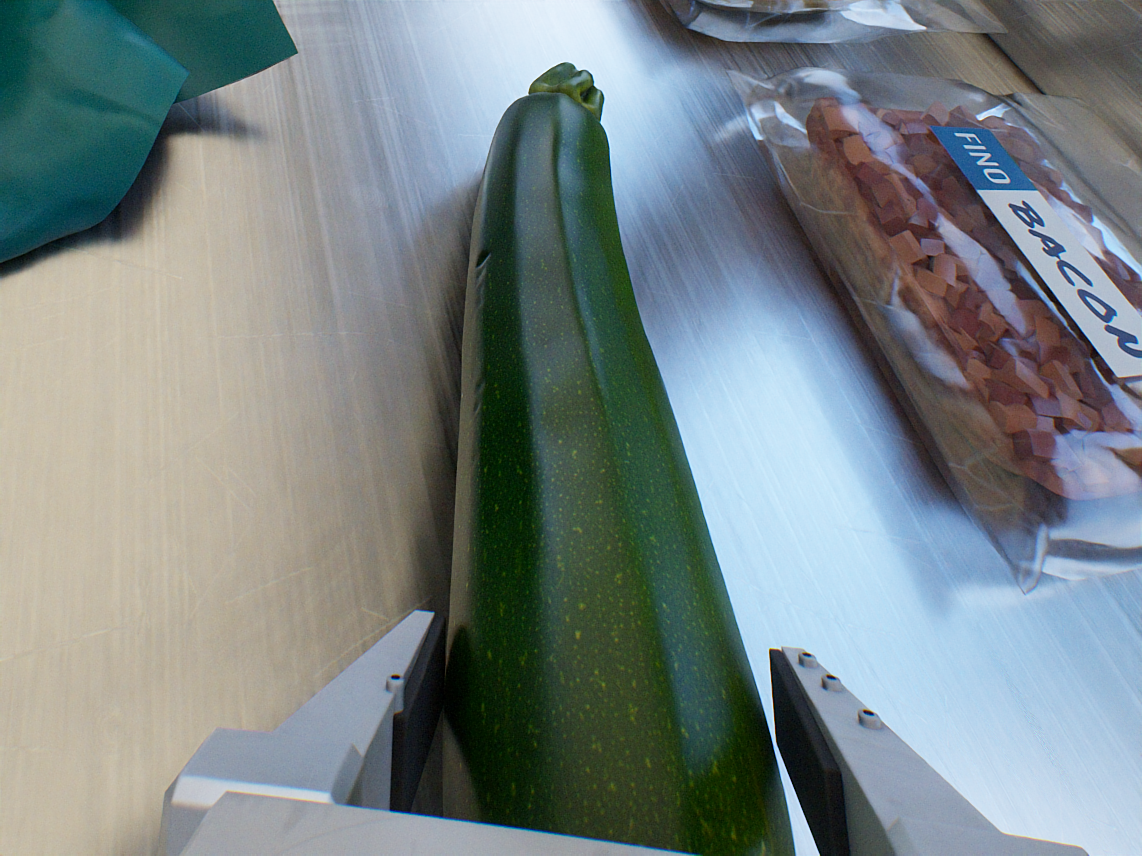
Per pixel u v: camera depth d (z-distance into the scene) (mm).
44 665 138
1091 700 196
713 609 133
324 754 92
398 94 257
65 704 136
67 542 151
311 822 76
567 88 236
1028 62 404
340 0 278
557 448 149
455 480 181
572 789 111
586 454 148
